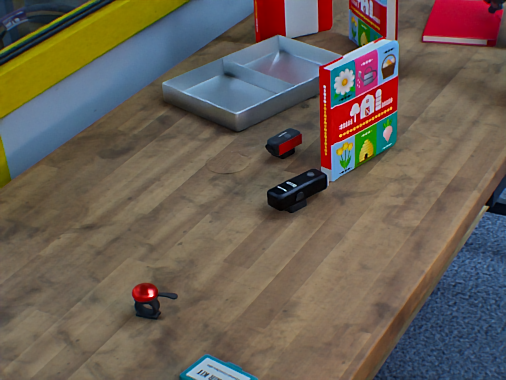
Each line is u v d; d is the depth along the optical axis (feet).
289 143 5.467
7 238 4.988
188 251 4.809
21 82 5.783
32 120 6.069
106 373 4.092
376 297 4.427
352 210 5.037
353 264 4.646
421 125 5.760
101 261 4.776
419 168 5.351
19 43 5.931
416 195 5.124
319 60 6.503
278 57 6.640
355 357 4.096
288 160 5.498
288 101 5.999
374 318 4.303
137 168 5.514
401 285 4.490
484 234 9.216
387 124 5.442
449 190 5.148
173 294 4.354
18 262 4.804
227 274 4.634
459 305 8.353
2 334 4.340
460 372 7.653
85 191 5.335
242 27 7.156
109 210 5.161
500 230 9.257
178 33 7.255
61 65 6.064
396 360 7.816
